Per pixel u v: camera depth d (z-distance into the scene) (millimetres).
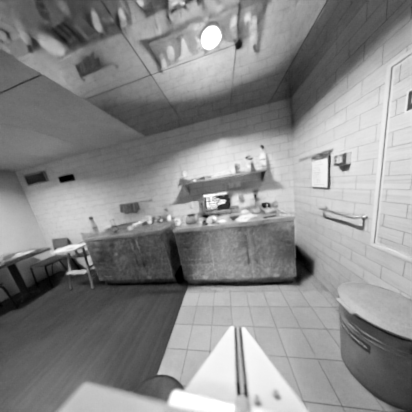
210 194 1734
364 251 963
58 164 2312
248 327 1174
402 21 630
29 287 2454
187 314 1394
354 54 853
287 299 1372
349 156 965
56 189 2440
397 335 588
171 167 2012
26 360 1211
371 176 851
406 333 580
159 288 1850
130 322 1412
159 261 1783
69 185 2375
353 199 992
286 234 1388
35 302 2000
